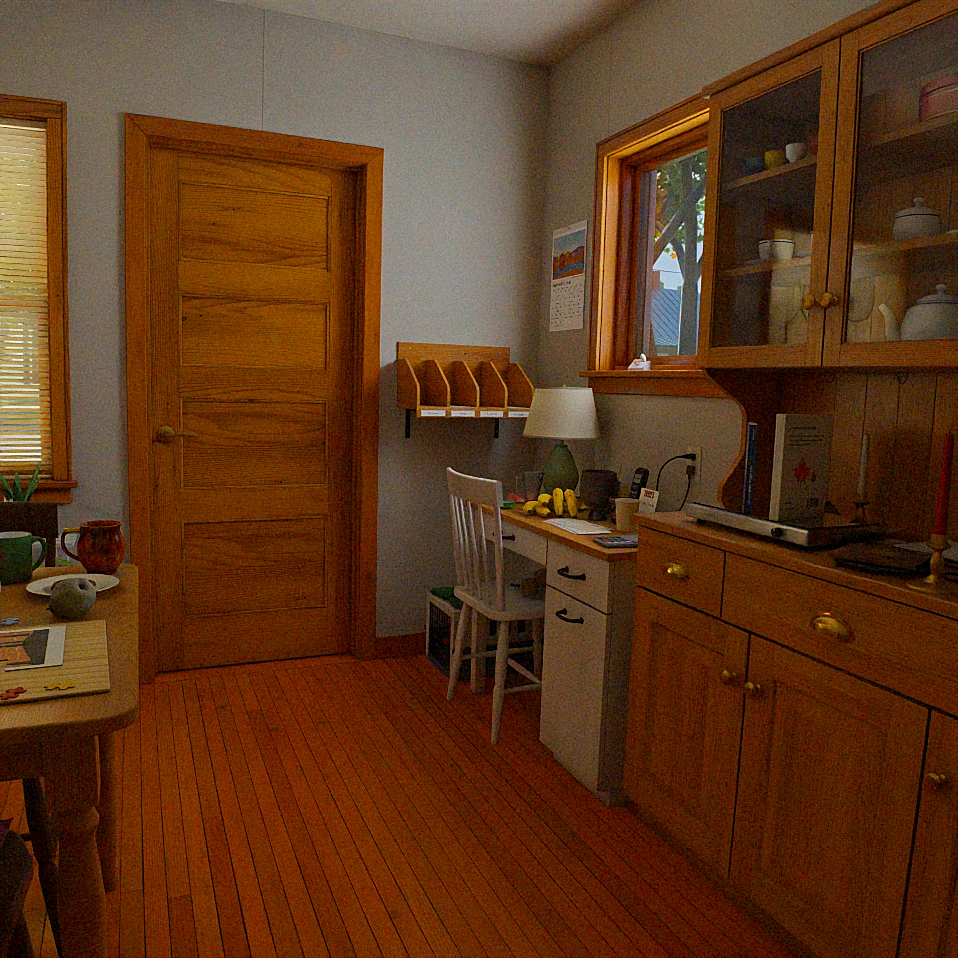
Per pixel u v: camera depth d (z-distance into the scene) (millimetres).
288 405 3181
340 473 3293
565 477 2935
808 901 1531
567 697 2312
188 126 2805
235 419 3103
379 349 3196
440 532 3419
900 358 1476
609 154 2930
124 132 2737
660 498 2704
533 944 1641
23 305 2739
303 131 2985
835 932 1462
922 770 1297
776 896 1603
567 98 3216
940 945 1257
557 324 3330
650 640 2010
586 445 3145
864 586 1386
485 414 3152
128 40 2703
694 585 1839
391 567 3346
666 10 2597
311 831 2042
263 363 3121
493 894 1807
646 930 1694
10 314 2693
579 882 1861
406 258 3211
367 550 3277
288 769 2370
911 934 1307
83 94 2668
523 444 3530
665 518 1981
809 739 1523
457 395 3313
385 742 2577
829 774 1477
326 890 1800
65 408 2756
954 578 1397
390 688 3040
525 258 3425
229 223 3004
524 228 3406
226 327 3047
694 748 1849
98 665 1134
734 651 1717
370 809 2161
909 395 1773
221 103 2854
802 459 1693
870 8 1491
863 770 1405
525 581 2721
